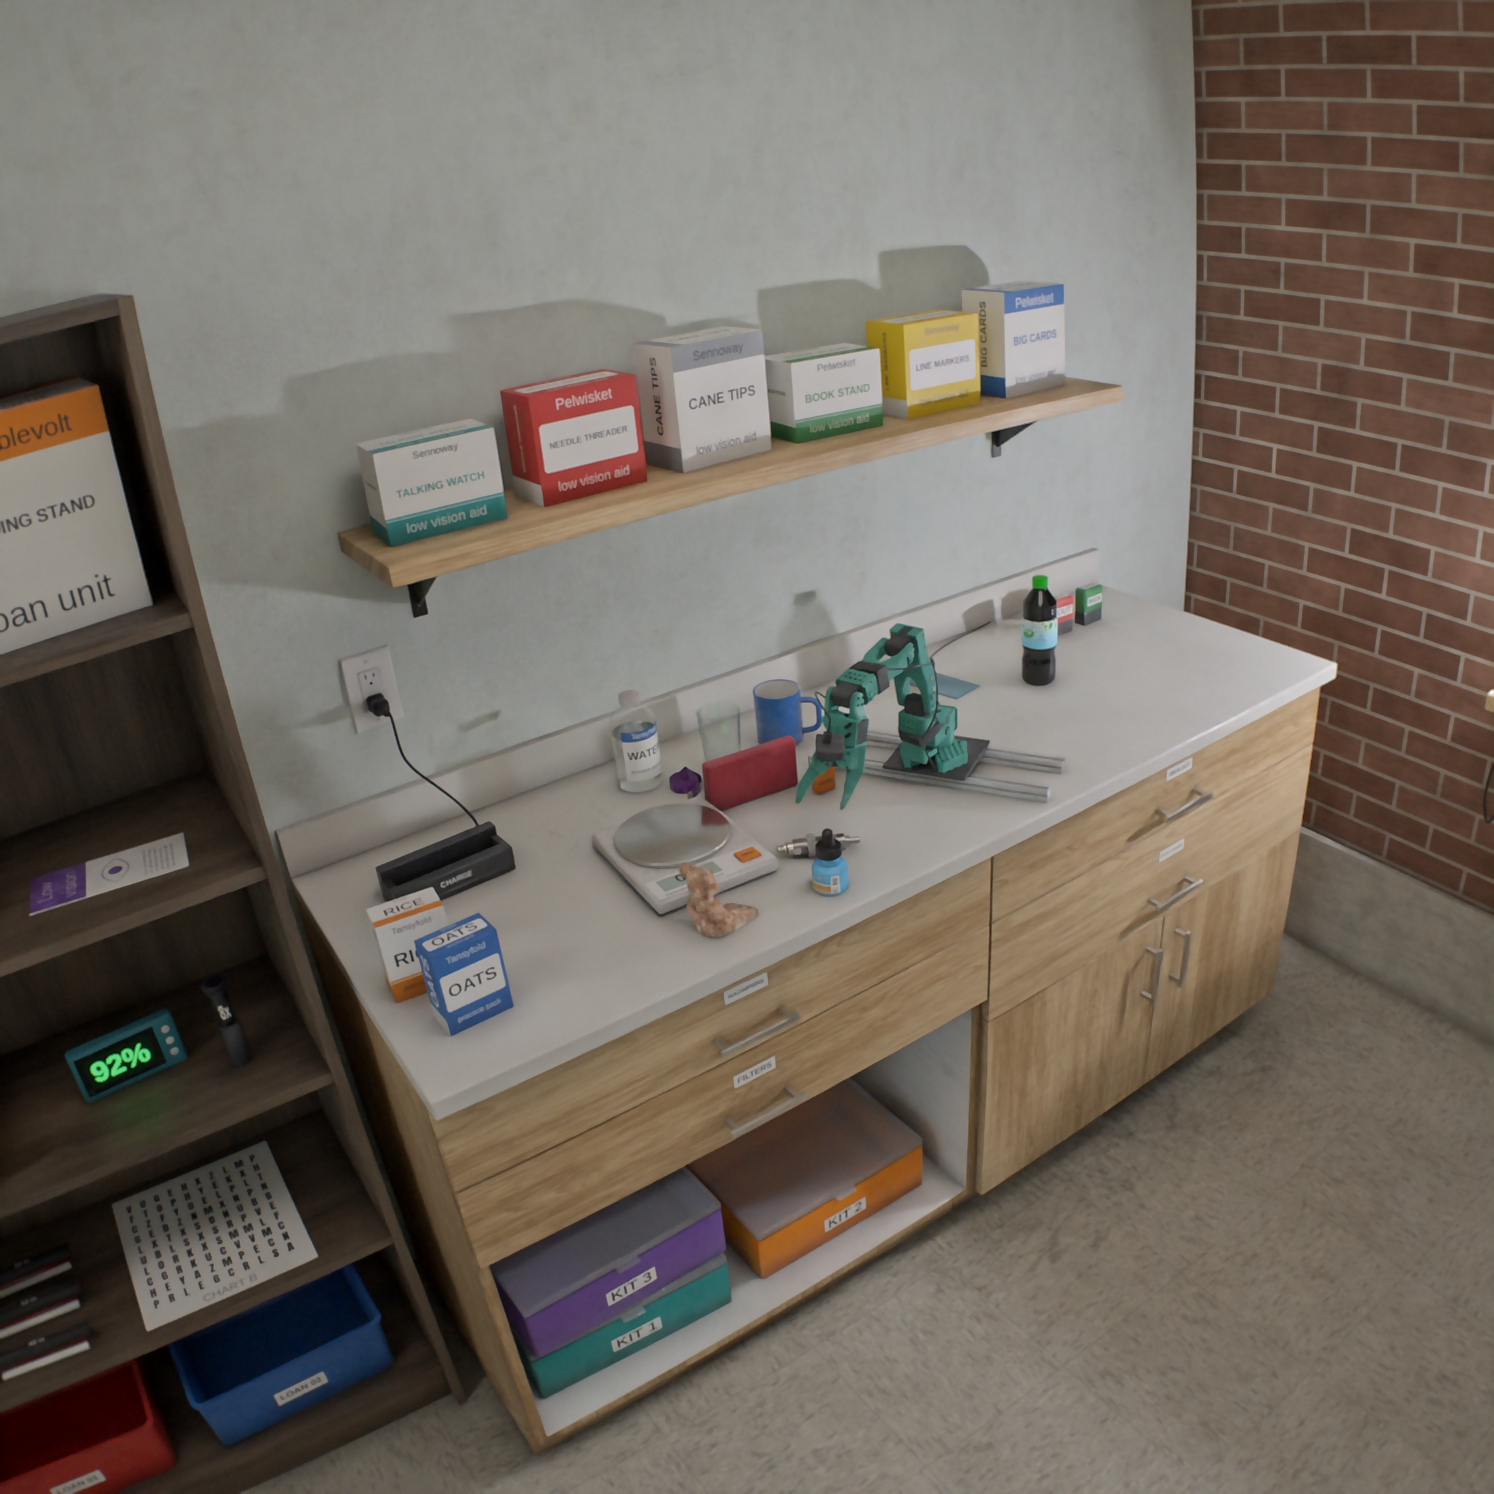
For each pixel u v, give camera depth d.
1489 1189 2.070
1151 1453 1.722
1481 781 2.315
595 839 1.804
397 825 1.894
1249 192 2.330
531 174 1.672
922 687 1.800
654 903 1.645
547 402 1.646
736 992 1.603
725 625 2.142
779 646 2.225
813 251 1.978
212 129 1.411
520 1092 1.458
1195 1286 2.004
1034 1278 2.074
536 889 1.740
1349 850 2.654
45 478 1.207
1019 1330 1.977
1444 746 2.372
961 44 1.989
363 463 1.610
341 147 1.512
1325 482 2.429
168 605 1.317
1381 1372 1.770
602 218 1.757
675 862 1.705
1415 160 1.988
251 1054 1.614
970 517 2.383
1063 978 2.037
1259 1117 2.351
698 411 1.778
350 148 1.520
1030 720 2.075
